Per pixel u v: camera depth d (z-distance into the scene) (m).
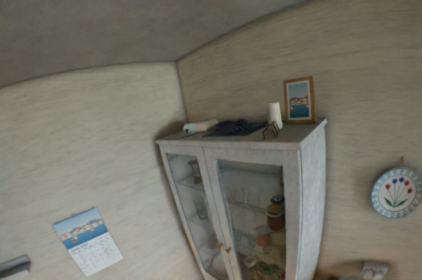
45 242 0.596
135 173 1.049
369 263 0.585
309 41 0.623
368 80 0.508
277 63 0.753
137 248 1.011
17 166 0.542
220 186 0.722
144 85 1.091
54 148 0.706
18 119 0.551
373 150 0.553
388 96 0.466
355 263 0.658
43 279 0.513
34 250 0.531
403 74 0.401
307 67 0.666
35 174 0.618
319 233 0.739
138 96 1.065
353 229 0.659
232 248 0.787
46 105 0.668
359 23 0.458
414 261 0.399
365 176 0.593
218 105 1.075
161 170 1.181
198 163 0.774
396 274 0.468
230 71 0.946
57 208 0.689
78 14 0.358
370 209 0.590
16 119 0.543
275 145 0.481
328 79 0.620
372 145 0.552
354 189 0.637
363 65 0.505
